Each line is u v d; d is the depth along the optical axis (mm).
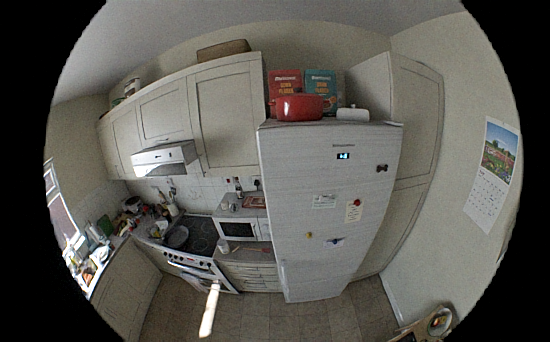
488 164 200
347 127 467
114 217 956
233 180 1284
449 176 546
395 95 519
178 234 1048
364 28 794
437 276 409
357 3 476
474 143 313
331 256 726
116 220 945
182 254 862
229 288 1061
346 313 871
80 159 466
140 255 922
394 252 997
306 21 812
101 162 854
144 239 874
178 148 713
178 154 726
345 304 984
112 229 774
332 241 660
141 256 931
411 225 860
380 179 544
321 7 609
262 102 790
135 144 842
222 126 839
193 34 750
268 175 524
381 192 569
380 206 600
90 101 510
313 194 557
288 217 596
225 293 1189
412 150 628
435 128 576
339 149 494
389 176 541
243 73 730
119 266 535
